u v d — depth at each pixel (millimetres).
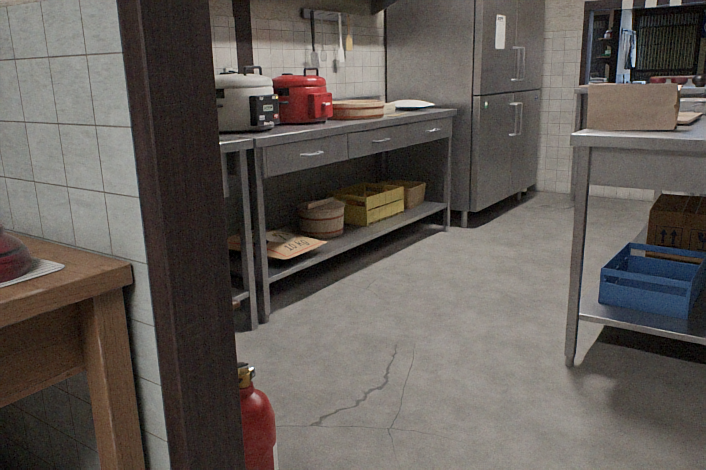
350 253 3679
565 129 5139
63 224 1004
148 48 798
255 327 2619
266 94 2648
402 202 3778
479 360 2288
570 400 1998
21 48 957
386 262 3489
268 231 3027
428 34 3988
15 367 848
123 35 808
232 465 1039
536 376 2159
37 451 1267
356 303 2882
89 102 886
